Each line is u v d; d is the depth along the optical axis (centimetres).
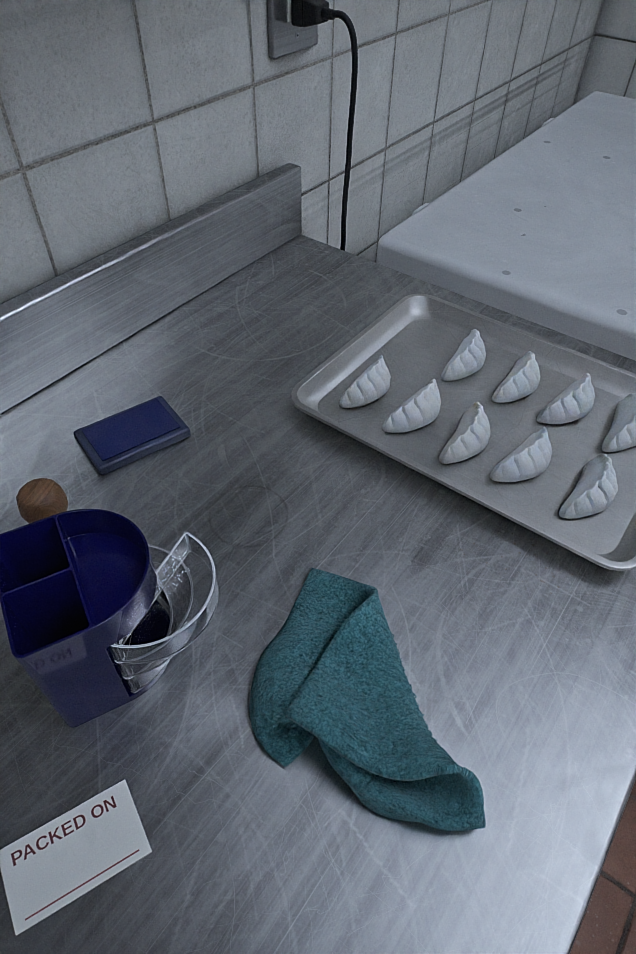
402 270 92.6
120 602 37.5
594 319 79.4
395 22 85.9
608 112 130.3
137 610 36.1
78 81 54.3
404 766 35.2
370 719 37.9
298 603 45.8
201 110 66.2
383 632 42.2
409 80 95.0
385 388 61.0
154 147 63.6
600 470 52.1
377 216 105.7
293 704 37.5
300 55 74.2
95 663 36.2
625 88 151.6
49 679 35.0
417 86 97.5
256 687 40.7
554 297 81.6
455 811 35.1
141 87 59.4
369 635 41.7
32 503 43.2
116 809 36.8
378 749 36.4
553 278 84.6
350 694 39.4
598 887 109.5
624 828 115.9
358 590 45.8
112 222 63.6
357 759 35.8
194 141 67.3
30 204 55.8
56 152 55.6
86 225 61.3
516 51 119.6
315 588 46.7
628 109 131.8
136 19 55.9
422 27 91.4
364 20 80.5
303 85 76.9
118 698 40.1
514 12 111.9
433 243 90.6
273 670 40.6
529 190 103.5
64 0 50.4
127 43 56.3
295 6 67.9
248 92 70.3
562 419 58.9
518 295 83.7
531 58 126.4
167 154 65.3
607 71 151.8
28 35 49.4
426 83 99.2
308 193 87.5
